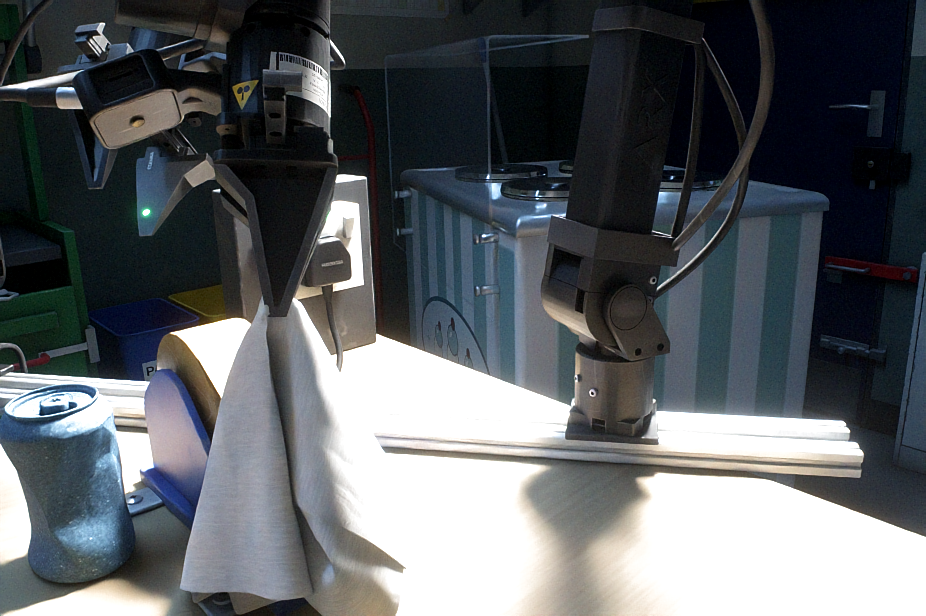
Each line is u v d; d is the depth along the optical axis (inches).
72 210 84.66
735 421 24.46
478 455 24.39
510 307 58.75
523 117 127.56
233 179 15.10
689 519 20.45
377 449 17.25
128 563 19.14
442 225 74.09
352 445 15.75
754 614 16.68
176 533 20.44
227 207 17.00
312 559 15.74
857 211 96.30
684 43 20.85
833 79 95.08
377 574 15.85
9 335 63.57
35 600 17.71
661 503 21.28
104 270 88.25
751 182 70.18
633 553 19.07
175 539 20.17
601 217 21.22
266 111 13.62
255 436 15.57
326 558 15.58
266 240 15.81
